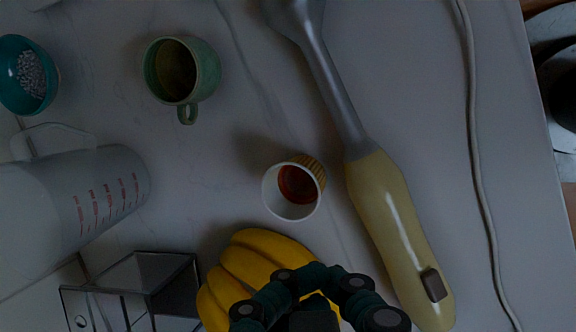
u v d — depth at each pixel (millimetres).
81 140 545
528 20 1048
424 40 375
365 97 406
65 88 531
